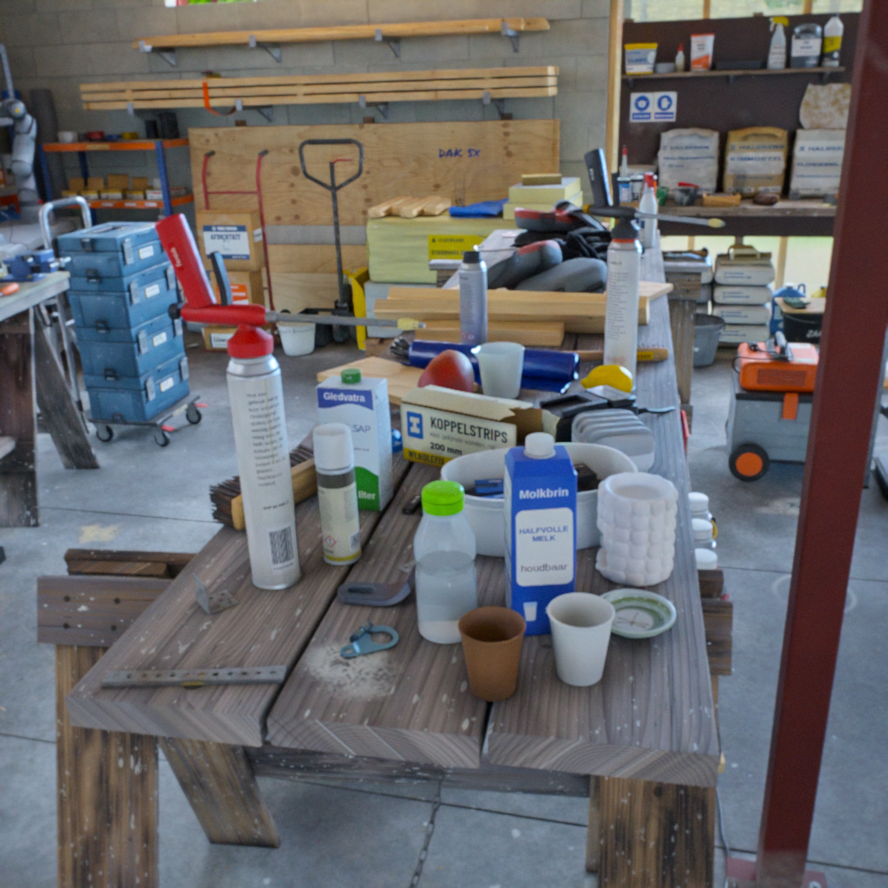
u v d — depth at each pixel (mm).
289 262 6078
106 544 3270
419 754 933
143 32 6020
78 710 998
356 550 1248
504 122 5568
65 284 3592
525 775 1673
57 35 6171
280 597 1170
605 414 1547
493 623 989
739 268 5079
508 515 1035
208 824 1899
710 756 877
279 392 1113
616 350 1841
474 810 2025
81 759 1349
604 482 1178
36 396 3675
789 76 5143
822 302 5192
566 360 1940
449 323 2297
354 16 5663
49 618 1322
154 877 1345
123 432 4333
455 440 1503
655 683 980
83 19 6086
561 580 1043
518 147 5590
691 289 3279
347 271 5528
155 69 6093
